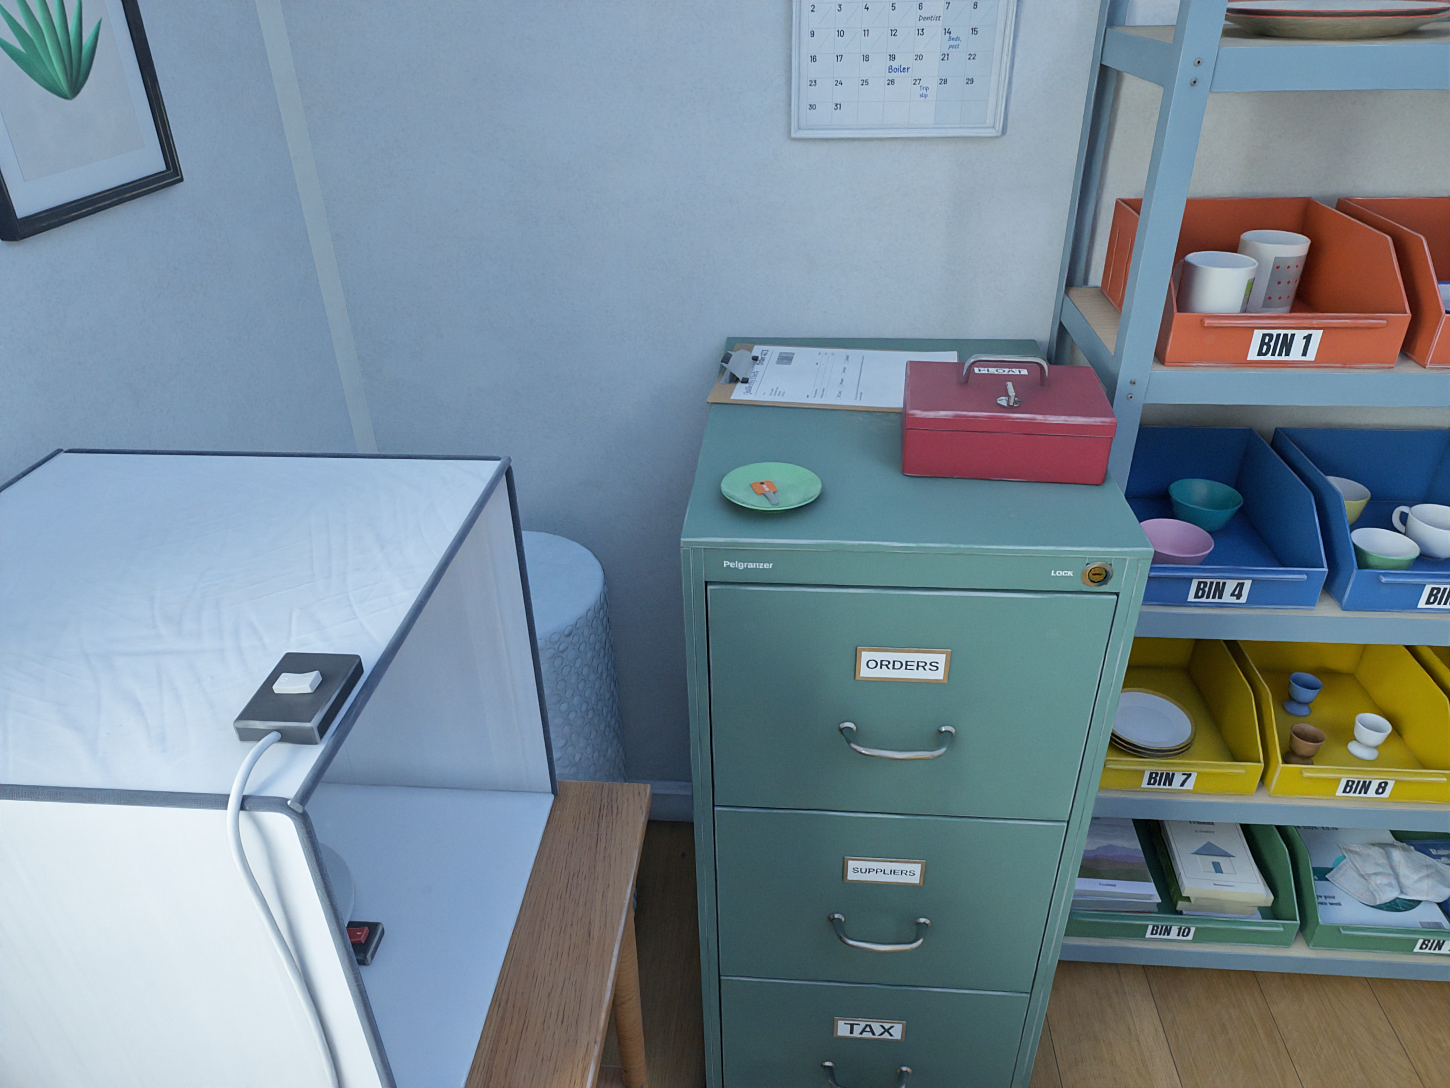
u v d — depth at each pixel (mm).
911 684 1080
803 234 1472
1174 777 1492
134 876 576
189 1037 656
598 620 1496
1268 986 1734
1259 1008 1699
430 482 864
